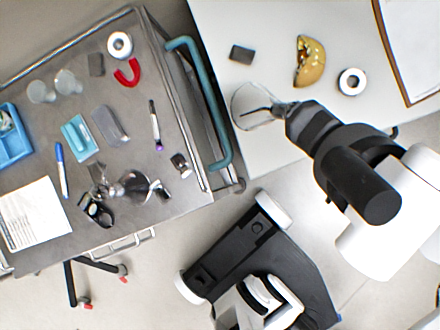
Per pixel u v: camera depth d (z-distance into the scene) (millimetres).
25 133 927
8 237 1040
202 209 1790
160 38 883
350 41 714
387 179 330
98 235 970
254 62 773
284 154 817
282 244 1584
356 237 351
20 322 2293
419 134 1463
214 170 915
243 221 1569
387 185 298
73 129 865
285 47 748
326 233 1684
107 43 815
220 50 782
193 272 1688
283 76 768
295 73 760
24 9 686
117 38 784
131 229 941
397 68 706
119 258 1985
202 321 1979
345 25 708
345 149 353
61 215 977
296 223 1703
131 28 792
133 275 1996
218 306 1220
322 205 1652
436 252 383
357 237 350
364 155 358
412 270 1639
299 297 1637
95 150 894
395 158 329
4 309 2292
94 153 904
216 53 786
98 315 2135
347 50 721
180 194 882
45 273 2134
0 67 855
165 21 949
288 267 1608
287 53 751
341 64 732
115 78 836
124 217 936
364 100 743
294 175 1642
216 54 786
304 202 1667
